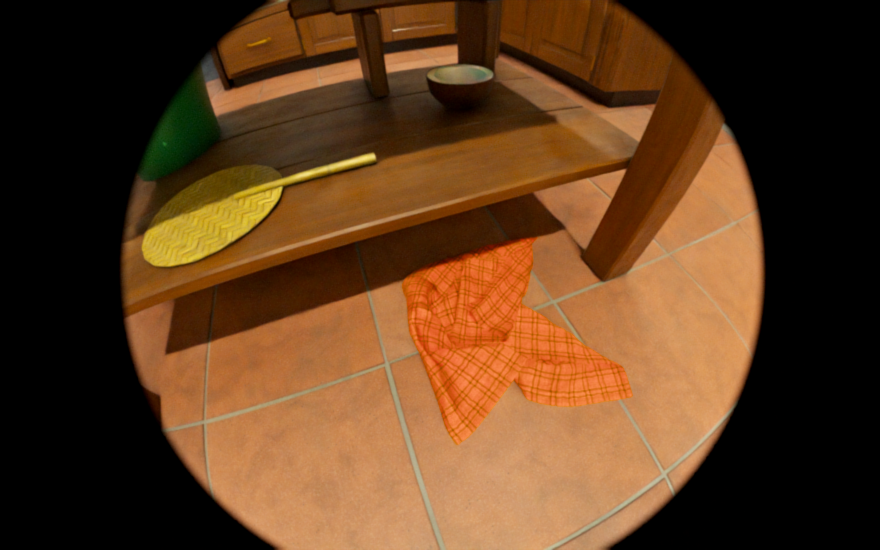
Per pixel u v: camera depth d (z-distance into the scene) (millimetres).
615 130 427
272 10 1107
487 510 313
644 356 422
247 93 1277
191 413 381
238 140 452
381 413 388
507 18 1240
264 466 343
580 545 277
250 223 305
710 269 521
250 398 401
